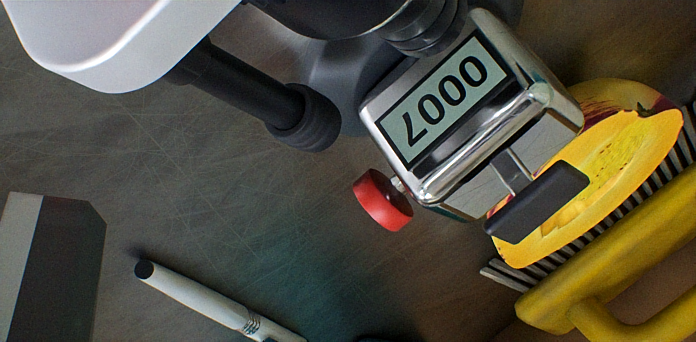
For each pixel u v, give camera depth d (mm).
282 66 324
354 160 387
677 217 489
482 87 302
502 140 300
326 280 453
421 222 454
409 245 466
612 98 384
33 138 294
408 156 310
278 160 363
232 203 370
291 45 318
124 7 199
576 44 401
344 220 419
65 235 89
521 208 299
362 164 392
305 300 458
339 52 317
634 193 497
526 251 439
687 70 466
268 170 365
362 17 237
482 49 305
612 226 495
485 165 305
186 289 383
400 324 532
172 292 378
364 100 327
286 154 362
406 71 319
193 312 417
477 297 555
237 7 294
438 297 529
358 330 512
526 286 537
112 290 375
